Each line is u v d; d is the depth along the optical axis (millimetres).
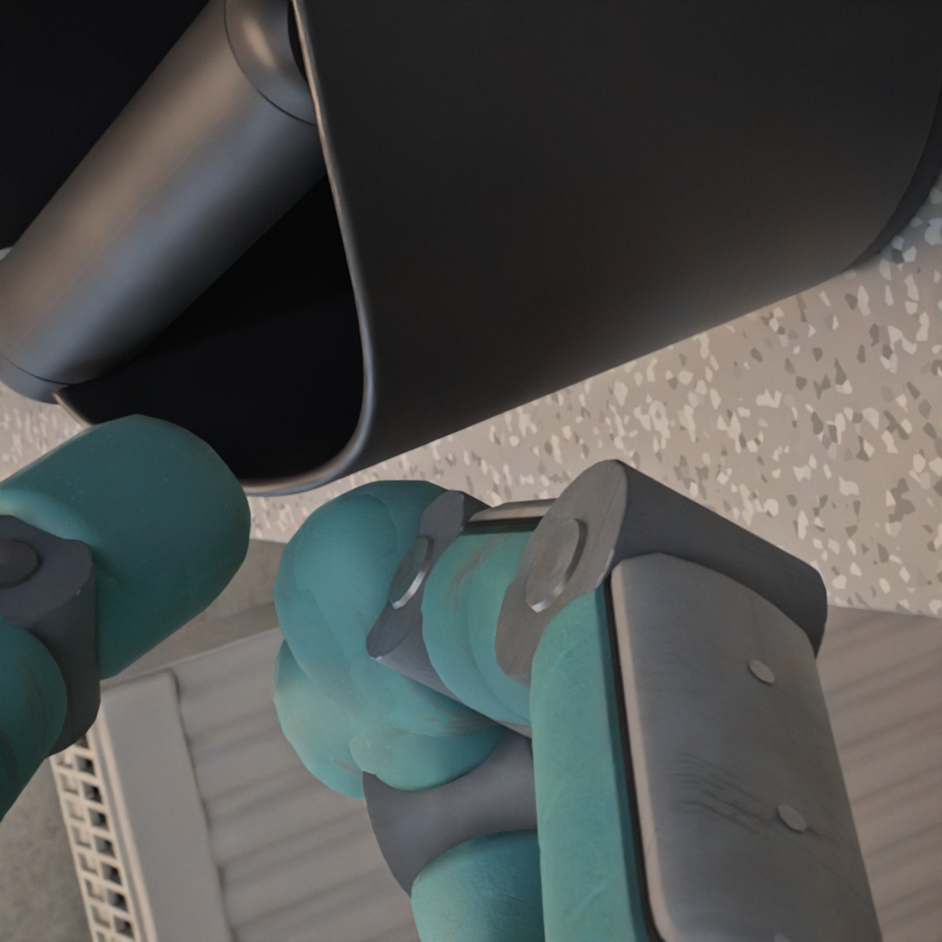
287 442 344
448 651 201
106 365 354
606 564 173
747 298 339
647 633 164
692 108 301
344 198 273
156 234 310
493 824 219
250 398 356
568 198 294
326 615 217
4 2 365
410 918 1312
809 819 153
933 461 361
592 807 154
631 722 157
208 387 358
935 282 350
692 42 298
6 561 222
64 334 344
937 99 331
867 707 1465
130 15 374
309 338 368
